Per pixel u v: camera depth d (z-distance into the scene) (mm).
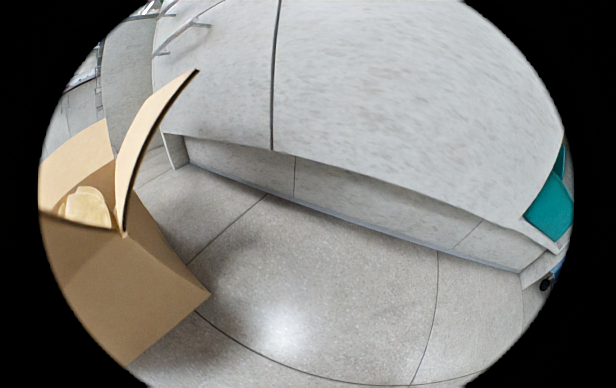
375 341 126
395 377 67
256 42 113
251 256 233
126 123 397
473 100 70
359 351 116
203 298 155
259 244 254
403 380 58
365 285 202
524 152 55
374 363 96
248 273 209
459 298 154
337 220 313
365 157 158
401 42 69
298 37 98
